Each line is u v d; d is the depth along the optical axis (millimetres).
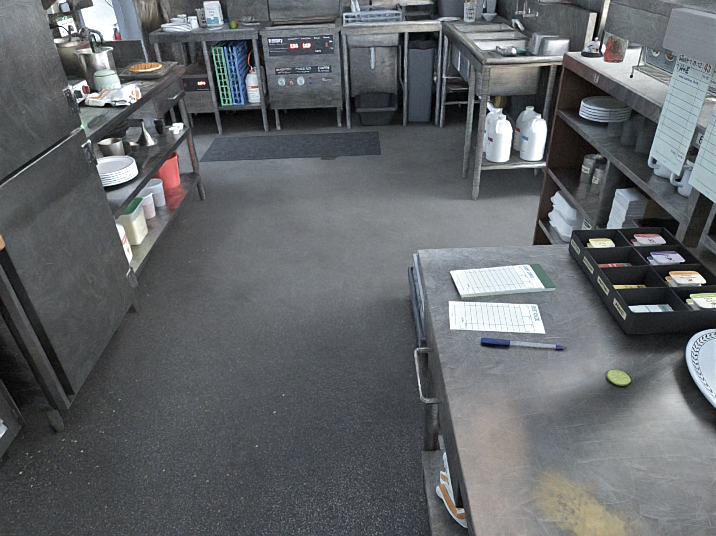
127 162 2586
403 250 2893
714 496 651
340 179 3780
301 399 1986
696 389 801
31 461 1794
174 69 3042
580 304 993
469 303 1009
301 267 2786
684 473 680
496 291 1026
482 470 696
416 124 4801
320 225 3185
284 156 4217
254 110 5407
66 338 1775
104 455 1803
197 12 4737
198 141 4642
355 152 4227
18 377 1680
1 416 1628
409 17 4678
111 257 2108
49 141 1718
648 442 723
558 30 3210
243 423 1898
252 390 2036
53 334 1703
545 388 816
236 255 2921
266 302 2529
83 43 2818
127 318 2465
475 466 702
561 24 3159
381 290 2575
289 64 4492
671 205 1326
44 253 1670
